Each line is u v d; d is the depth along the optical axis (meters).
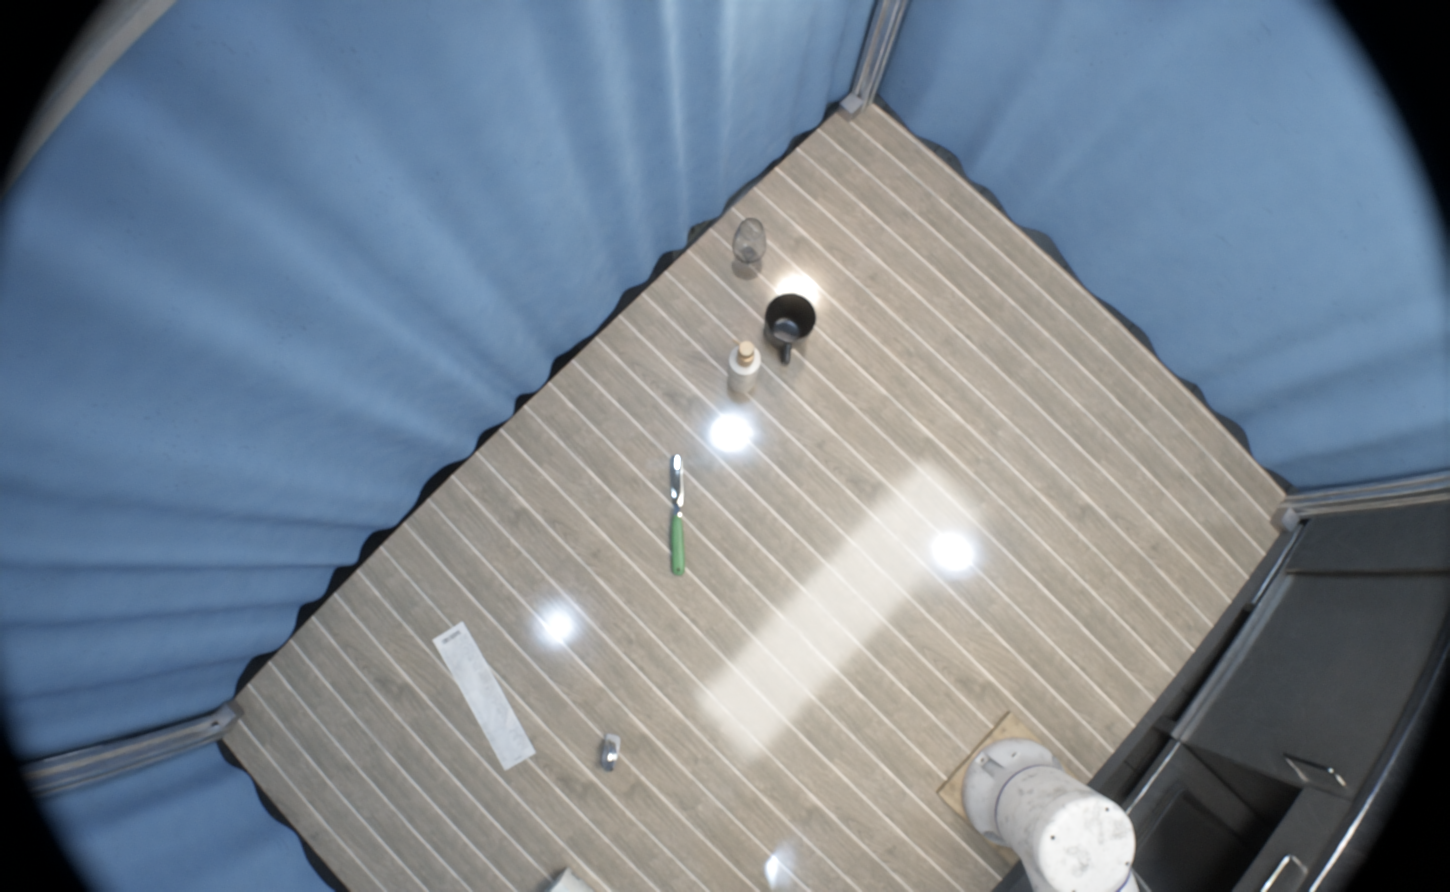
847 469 1.287
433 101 0.602
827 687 1.229
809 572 1.259
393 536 1.269
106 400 0.550
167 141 0.424
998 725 1.207
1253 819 1.724
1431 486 0.902
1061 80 1.033
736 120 1.123
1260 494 1.279
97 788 0.895
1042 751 1.153
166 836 0.946
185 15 0.364
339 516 1.063
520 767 1.208
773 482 1.284
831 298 1.337
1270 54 0.729
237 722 1.215
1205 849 1.671
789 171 1.377
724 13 0.831
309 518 0.992
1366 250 0.800
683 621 1.246
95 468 0.574
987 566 1.261
